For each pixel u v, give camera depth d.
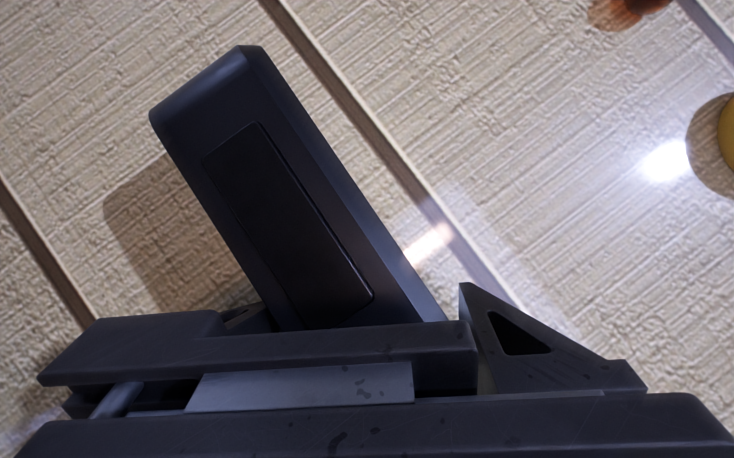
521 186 0.176
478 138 0.178
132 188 0.181
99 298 0.177
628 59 0.179
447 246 0.175
